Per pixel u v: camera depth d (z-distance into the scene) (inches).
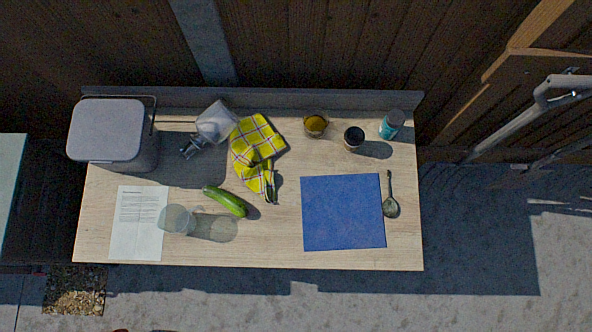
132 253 46.77
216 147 50.51
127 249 46.90
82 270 76.56
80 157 41.95
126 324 73.86
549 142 73.65
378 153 50.09
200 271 76.55
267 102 49.98
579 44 42.23
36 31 42.40
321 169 49.55
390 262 46.25
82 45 45.02
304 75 51.02
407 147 50.28
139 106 43.58
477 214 79.21
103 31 42.29
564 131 67.58
